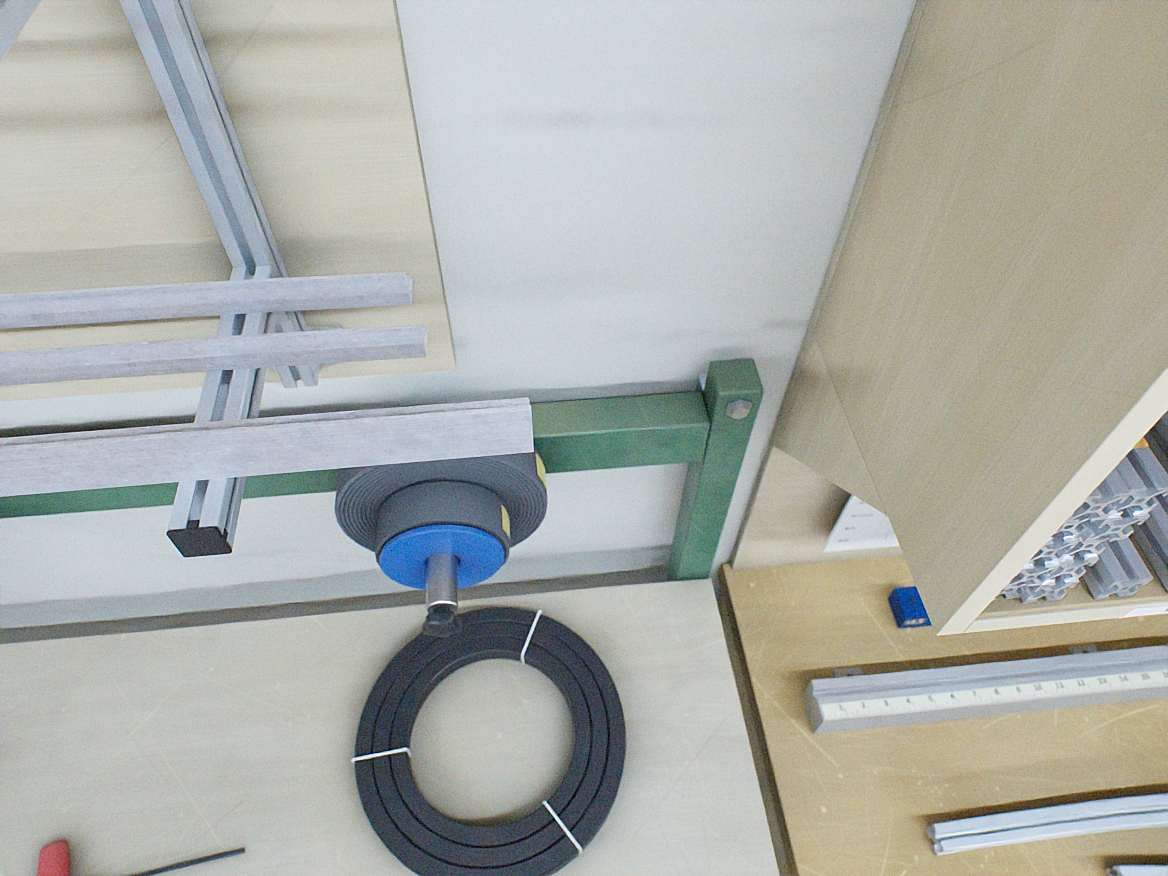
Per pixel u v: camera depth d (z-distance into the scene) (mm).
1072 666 921
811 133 554
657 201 584
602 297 653
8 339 600
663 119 534
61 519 818
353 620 897
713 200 589
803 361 717
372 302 513
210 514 418
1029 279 399
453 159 541
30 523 818
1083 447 370
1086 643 976
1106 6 337
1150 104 317
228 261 565
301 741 816
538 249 607
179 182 513
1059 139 370
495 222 584
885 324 556
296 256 568
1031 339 402
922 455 519
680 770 801
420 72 492
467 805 780
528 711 835
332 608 1032
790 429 765
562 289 642
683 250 623
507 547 659
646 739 819
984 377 444
